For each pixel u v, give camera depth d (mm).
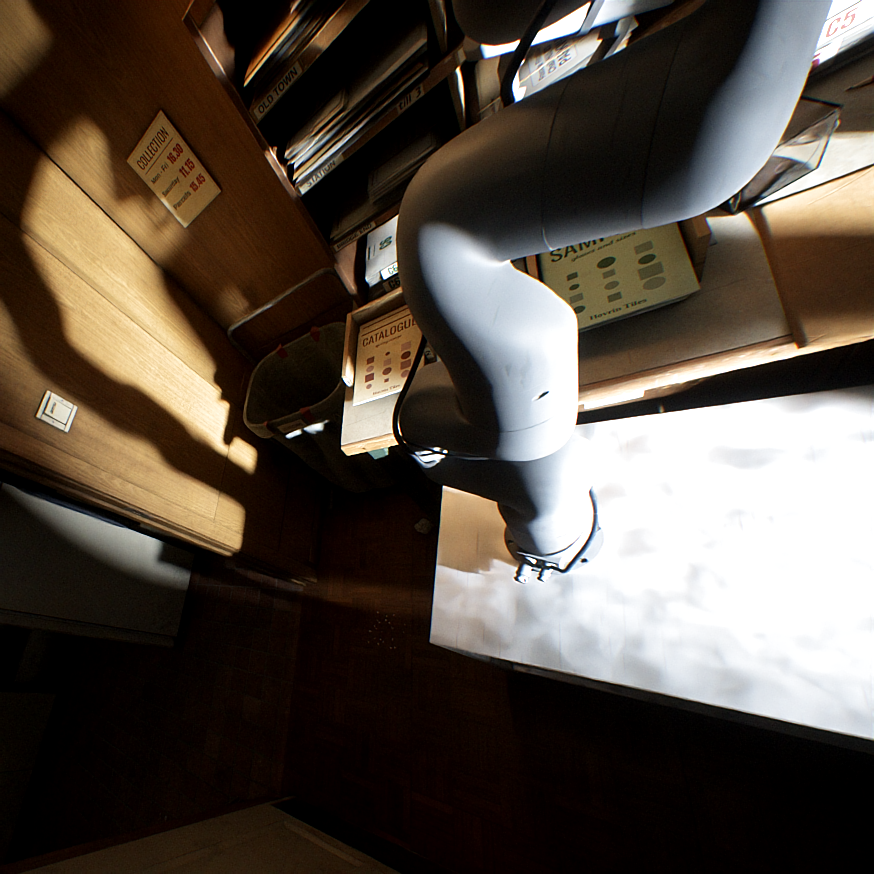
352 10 516
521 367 263
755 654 430
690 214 190
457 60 540
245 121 646
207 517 1288
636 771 918
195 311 1360
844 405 451
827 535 426
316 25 527
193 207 1051
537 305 250
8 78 866
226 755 1731
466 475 443
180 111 867
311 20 527
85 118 911
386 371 773
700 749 867
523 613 587
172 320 1271
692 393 585
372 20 654
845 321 416
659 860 850
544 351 255
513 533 537
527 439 325
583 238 220
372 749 1329
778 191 495
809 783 764
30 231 941
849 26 457
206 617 2160
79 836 2215
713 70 154
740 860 784
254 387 1430
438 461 462
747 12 144
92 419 1013
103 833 2089
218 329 1444
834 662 395
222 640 2011
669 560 502
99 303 1069
